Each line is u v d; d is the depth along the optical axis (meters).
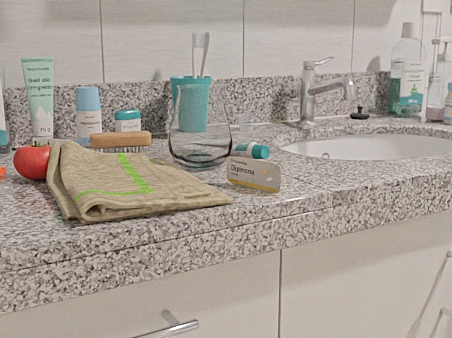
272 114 1.187
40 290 0.509
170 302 0.610
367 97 1.317
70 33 0.960
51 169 0.688
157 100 1.046
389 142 1.181
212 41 1.102
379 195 0.713
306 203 0.653
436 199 0.774
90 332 0.568
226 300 0.649
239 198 0.644
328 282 0.730
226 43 1.119
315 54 1.239
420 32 1.393
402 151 1.178
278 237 0.642
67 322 0.553
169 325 0.616
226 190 0.677
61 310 0.547
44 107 0.891
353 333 0.776
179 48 1.070
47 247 0.504
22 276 0.498
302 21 1.203
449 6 1.427
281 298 0.693
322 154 1.138
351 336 0.775
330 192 0.670
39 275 0.506
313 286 0.717
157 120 1.054
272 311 0.690
